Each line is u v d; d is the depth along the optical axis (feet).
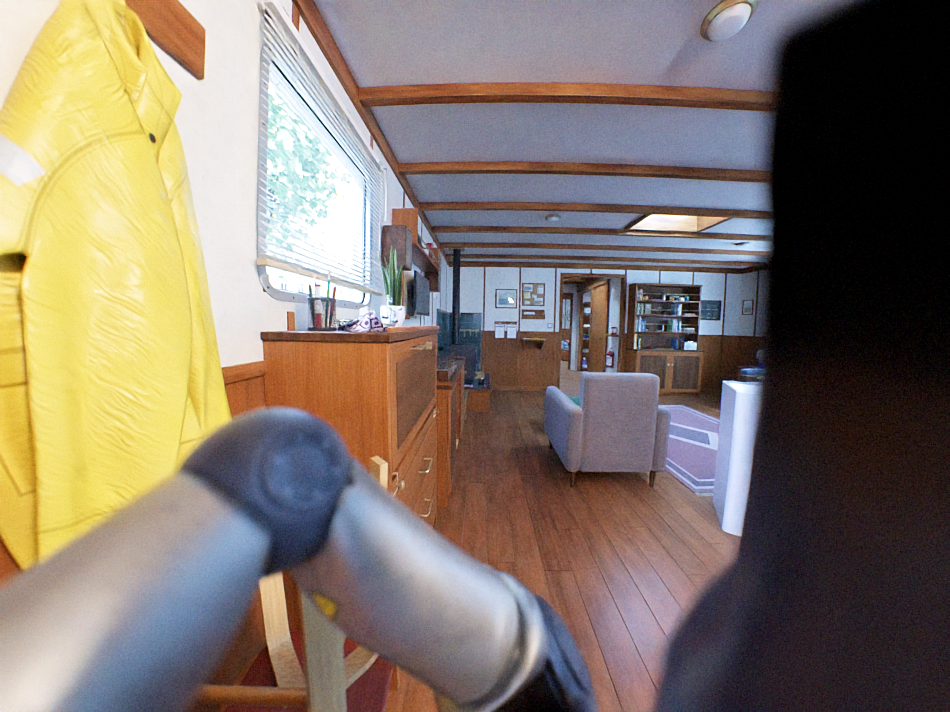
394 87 3.839
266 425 0.450
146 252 1.217
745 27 2.827
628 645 2.987
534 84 3.756
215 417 1.639
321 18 2.858
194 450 0.414
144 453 1.179
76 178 1.017
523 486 6.370
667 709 0.197
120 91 1.143
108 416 1.104
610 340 16.970
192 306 1.476
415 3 2.759
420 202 7.916
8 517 0.936
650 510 5.420
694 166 5.613
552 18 2.889
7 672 0.187
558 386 15.869
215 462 0.387
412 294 7.124
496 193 7.318
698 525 4.934
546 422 8.133
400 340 2.752
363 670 1.619
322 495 0.443
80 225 1.035
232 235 2.033
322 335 2.314
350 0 2.716
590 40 3.118
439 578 0.551
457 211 8.585
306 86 2.607
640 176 5.816
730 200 7.028
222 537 0.328
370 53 3.335
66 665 0.204
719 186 6.356
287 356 2.368
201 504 0.338
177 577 0.281
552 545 4.564
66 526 0.949
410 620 0.490
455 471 7.023
